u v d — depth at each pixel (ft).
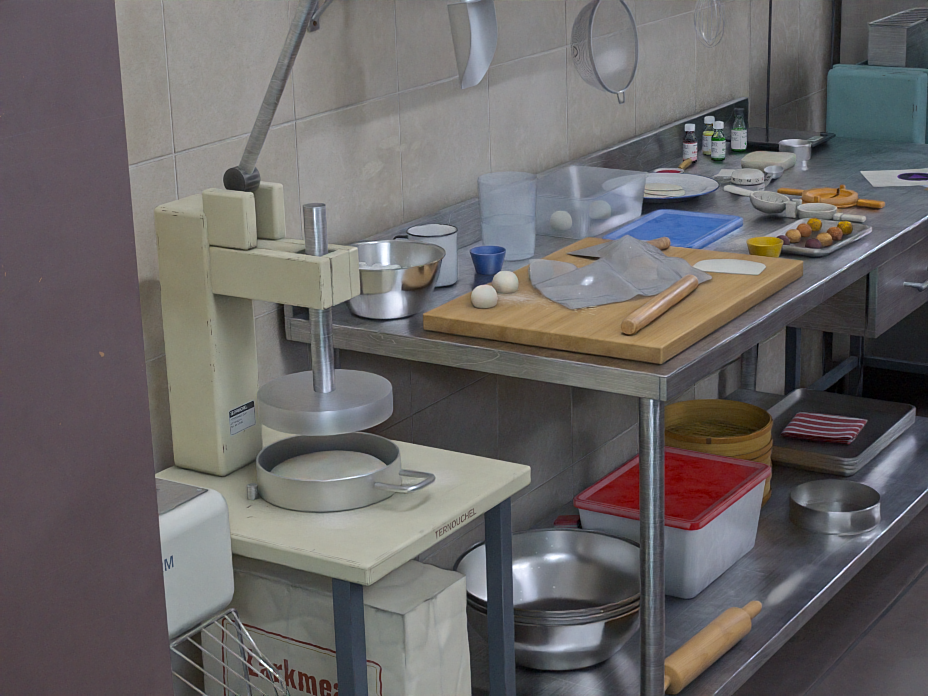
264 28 9.840
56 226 4.911
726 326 9.795
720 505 11.495
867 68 14.565
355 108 10.617
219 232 8.718
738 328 9.754
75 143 4.929
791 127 15.952
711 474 12.034
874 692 11.818
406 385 11.440
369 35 10.638
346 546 8.266
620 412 13.935
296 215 10.286
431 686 8.809
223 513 7.317
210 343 8.914
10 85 4.710
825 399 14.644
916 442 13.996
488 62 10.056
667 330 9.440
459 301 10.072
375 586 8.849
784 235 11.246
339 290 8.594
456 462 9.221
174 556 7.100
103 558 5.236
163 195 9.347
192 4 9.340
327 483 8.600
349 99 10.557
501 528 9.217
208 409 9.031
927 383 17.558
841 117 14.631
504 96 11.957
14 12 4.689
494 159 11.955
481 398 12.212
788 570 11.870
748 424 13.213
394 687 8.709
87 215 5.003
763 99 15.381
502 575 9.289
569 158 12.775
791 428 13.976
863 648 12.404
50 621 5.089
